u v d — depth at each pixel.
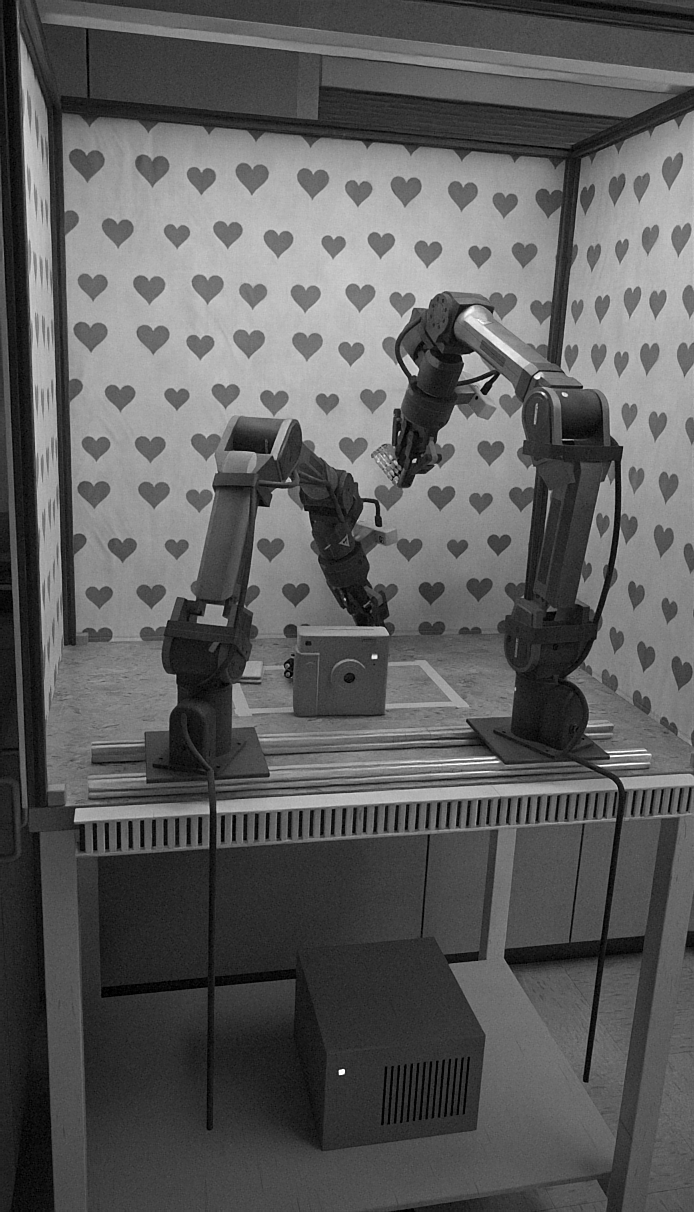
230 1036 1.633
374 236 1.524
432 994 1.496
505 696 1.416
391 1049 1.381
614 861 1.115
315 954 1.584
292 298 1.522
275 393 1.555
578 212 1.554
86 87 1.791
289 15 1.831
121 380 1.500
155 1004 1.705
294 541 1.625
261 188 1.470
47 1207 1.552
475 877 2.057
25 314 0.887
